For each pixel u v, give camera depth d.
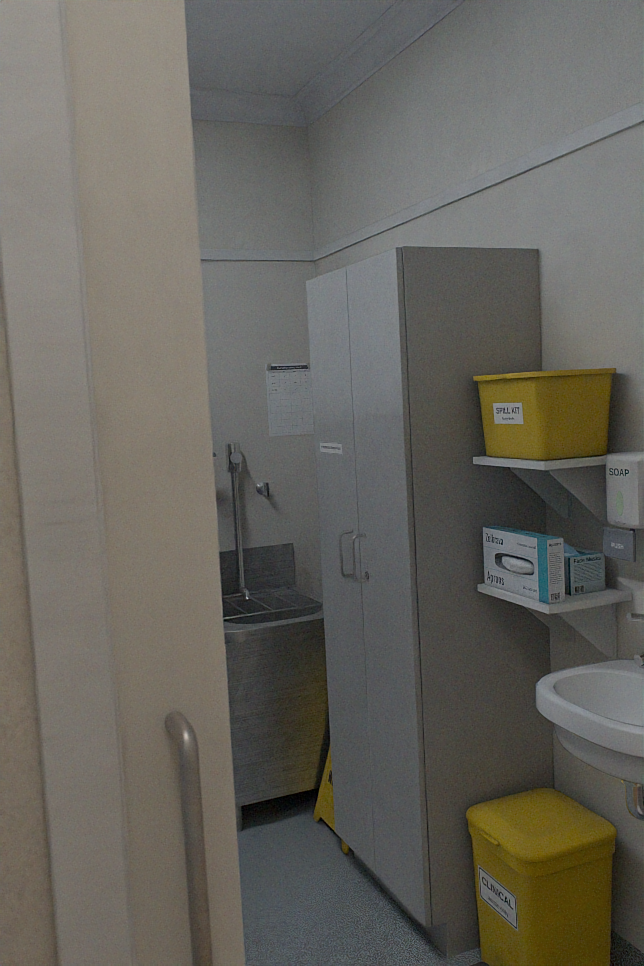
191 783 0.808
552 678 2.002
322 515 2.781
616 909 2.292
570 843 2.126
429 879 2.358
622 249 2.075
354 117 3.294
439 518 2.294
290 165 3.679
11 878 0.768
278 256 3.672
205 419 0.852
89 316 0.805
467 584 2.340
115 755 0.779
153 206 0.821
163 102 0.818
